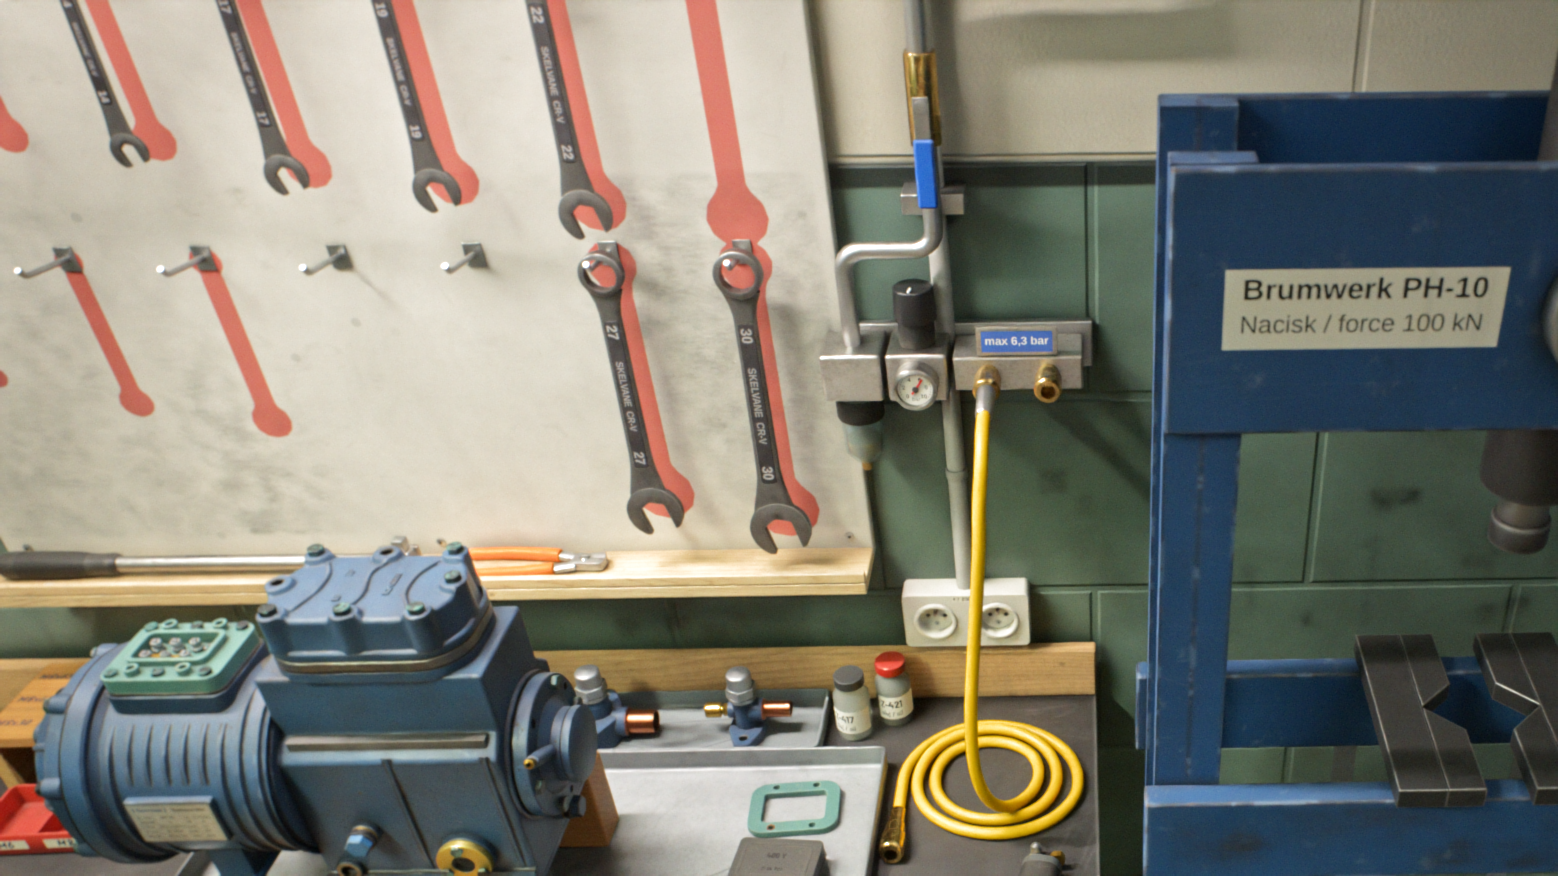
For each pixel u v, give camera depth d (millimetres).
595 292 1289
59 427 1405
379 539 1497
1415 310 959
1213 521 1077
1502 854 1273
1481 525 1541
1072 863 1423
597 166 1258
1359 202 912
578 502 1474
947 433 1430
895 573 1562
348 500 1466
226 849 1236
